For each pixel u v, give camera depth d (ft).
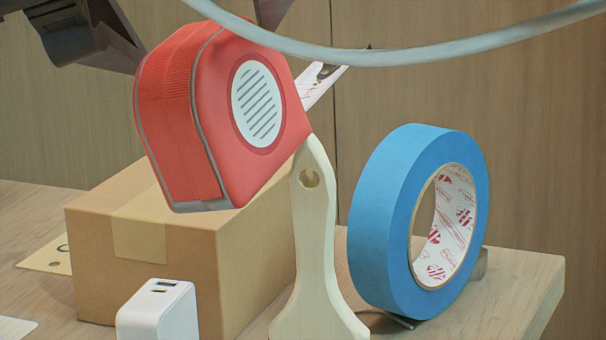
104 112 5.148
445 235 2.627
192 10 5.740
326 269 1.919
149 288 2.300
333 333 1.954
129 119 5.334
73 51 1.517
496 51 5.397
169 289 2.292
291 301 1.959
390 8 5.537
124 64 1.653
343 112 5.820
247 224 2.490
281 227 2.644
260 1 1.520
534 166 5.509
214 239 2.376
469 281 2.694
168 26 5.554
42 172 4.790
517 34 0.957
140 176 2.657
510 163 5.552
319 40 5.743
